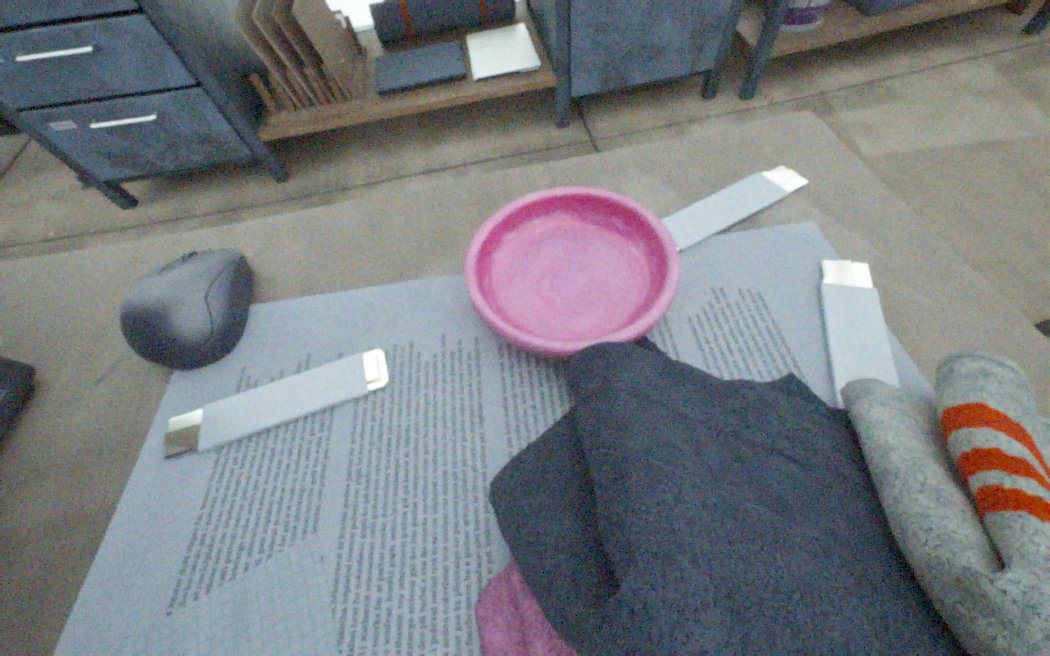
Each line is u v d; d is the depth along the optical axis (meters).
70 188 1.867
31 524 0.221
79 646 0.189
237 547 0.203
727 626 0.112
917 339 0.227
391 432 0.226
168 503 0.218
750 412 0.176
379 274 0.289
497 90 1.609
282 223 0.327
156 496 0.220
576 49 1.516
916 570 0.128
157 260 0.317
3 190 1.895
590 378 0.190
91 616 0.195
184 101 1.449
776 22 1.523
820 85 1.759
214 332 0.248
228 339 0.257
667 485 0.139
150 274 0.264
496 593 0.167
